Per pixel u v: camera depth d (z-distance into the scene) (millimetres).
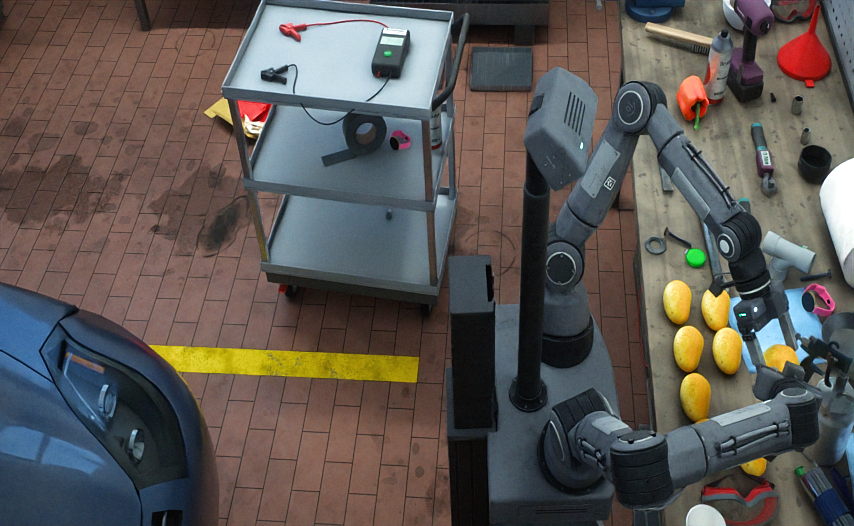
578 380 2101
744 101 2785
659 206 2546
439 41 3089
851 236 2251
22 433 2314
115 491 2265
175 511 2336
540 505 1937
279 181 3207
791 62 2845
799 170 2605
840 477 1981
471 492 2193
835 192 2345
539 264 1798
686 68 2905
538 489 1939
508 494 1935
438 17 3156
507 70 4434
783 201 2535
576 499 1926
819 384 1985
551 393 2083
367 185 3175
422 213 3588
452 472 2133
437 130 3220
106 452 2338
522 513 1953
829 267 2385
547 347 2115
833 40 2922
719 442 1491
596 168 1983
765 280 1807
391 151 3276
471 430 2051
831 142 2667
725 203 1822
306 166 3248
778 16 3014
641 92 1902
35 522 2161
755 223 1808
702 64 2913
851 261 2262
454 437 2046
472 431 2049
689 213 2524
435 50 3060
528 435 2019
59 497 2212
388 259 3449
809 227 2472
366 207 3623
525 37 4519
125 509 2249
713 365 2216
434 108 2874
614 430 1567
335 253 3481
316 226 3572
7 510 2166
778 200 2538
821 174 2548
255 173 3238
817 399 1668
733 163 2635
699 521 1907
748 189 2569
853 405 1947
